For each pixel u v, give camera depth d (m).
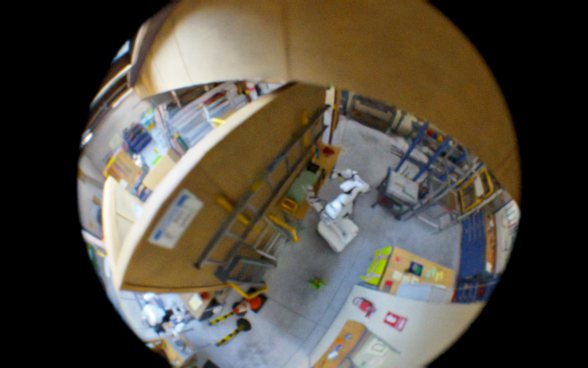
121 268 0.274
